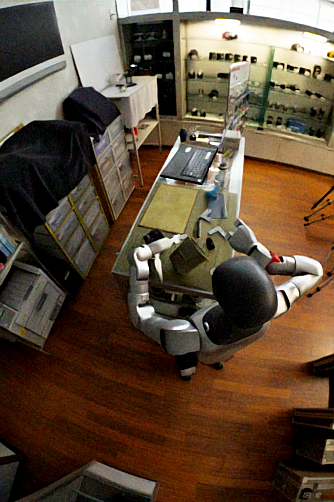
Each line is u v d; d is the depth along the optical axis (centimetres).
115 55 192.9
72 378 139.4
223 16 152.8
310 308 162.8
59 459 101.5
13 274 133.3
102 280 188.2
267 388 130.7
